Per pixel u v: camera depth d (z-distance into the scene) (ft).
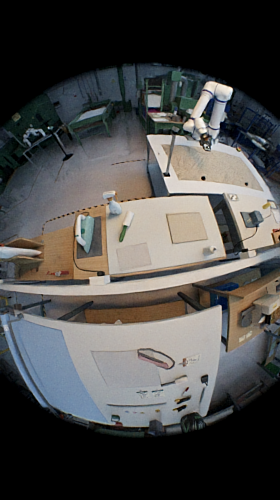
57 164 6.800
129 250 2.252
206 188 2.705
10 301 4.399
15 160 7.058
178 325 1.823
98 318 3.622
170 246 2.261
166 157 3.003
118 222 2.394
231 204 2.142
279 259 3.701
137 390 1.421
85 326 1.840
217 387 2.938
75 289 1.533
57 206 5.668
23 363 1.053
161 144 3.208
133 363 1.643
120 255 2.233
